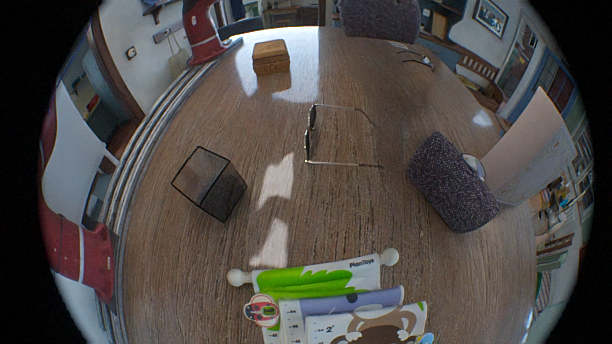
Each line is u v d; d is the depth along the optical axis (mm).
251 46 636
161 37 642
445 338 150
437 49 1048
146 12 323
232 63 542
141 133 360
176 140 347
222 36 1171
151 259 210
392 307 180
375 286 200
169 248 226
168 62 865
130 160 287
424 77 500
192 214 259
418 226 251
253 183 288
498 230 231
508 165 182
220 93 431
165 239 233
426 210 263
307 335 161
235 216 260
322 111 373
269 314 179
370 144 328
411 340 153
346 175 295
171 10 566
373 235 247
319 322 169
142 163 288
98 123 1223
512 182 193
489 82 1389
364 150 321
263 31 793
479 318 151
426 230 247
